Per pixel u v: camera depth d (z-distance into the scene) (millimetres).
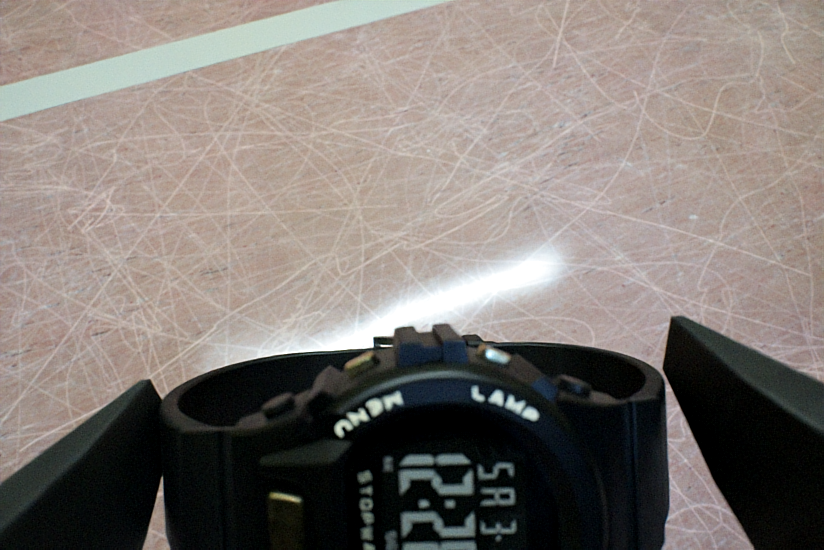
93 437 59
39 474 54
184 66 252
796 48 263
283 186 216
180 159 223
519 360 58
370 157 224
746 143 230
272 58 256
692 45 263
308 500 50
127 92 243
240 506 53
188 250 200
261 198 213
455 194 215
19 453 162
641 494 58
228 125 233
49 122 233
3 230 204
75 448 58
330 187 216
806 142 231
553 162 224
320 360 101
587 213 210
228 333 183
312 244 202
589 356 92
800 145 230
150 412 70
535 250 201
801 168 223
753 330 185
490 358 54
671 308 189
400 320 186
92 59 255
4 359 178
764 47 263
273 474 50
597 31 268
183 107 239
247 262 197
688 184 218
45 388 173
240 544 53
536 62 256
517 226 207
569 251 201
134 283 193
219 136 230
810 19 275
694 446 165
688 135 232
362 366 53
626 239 204
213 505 55
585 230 206
